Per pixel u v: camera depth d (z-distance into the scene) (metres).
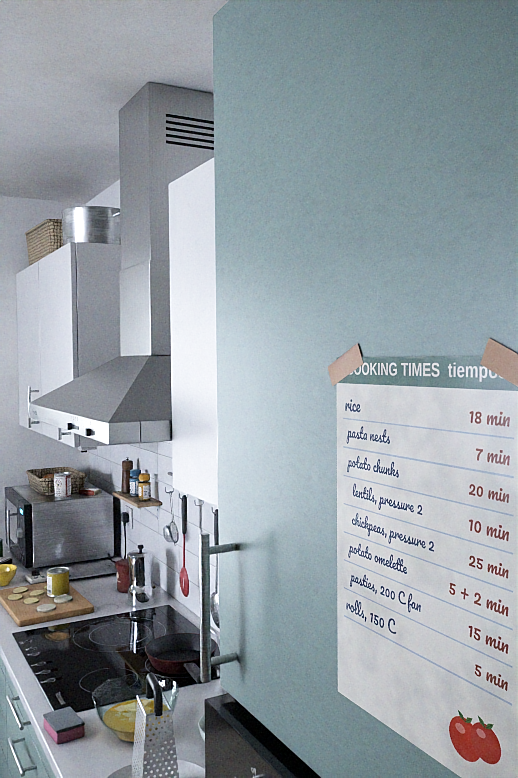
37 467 3.409
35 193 3.252
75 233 2.607
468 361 0.497
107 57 1.796
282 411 0.724
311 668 0.690
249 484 0.792
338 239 0.630
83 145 2.531
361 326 0.605
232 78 0.799
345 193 0.619
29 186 3.120
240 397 0.805
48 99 2.081
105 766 1.511
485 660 0.491
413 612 0.555
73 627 2.284
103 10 1.554
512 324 0.464
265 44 0.733
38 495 3.076
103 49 1.749
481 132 0.482
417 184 0.539
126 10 1.555
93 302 2.482
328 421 0.652
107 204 3.167
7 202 3.303
